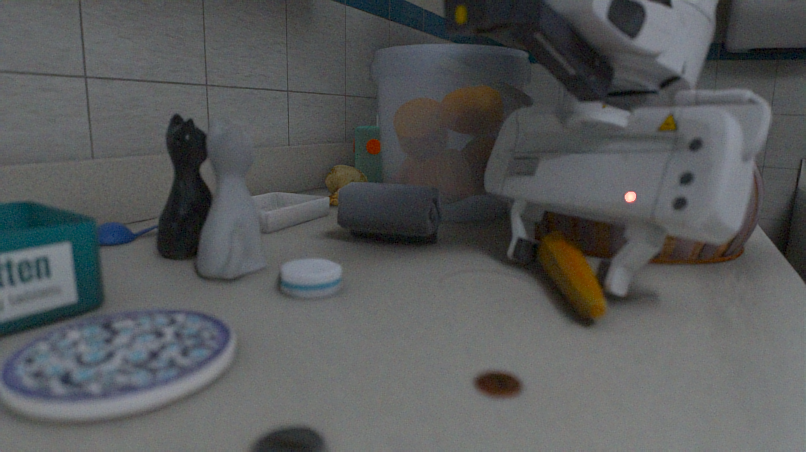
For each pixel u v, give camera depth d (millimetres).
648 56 322
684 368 239
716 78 1453
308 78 787
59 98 470
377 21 942
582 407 206
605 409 205
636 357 251
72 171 474
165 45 562
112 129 520
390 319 294
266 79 708
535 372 235
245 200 363
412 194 440
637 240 308
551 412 202
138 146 548
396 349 256
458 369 237
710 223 273
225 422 191
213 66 625
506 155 422
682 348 261
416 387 220
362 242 473
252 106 690
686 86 336
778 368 239
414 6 1061
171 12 564
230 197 357
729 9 1344
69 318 284
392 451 177
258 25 683
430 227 444
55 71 464
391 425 192
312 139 813
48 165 454
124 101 528
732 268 408
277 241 471
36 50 447
